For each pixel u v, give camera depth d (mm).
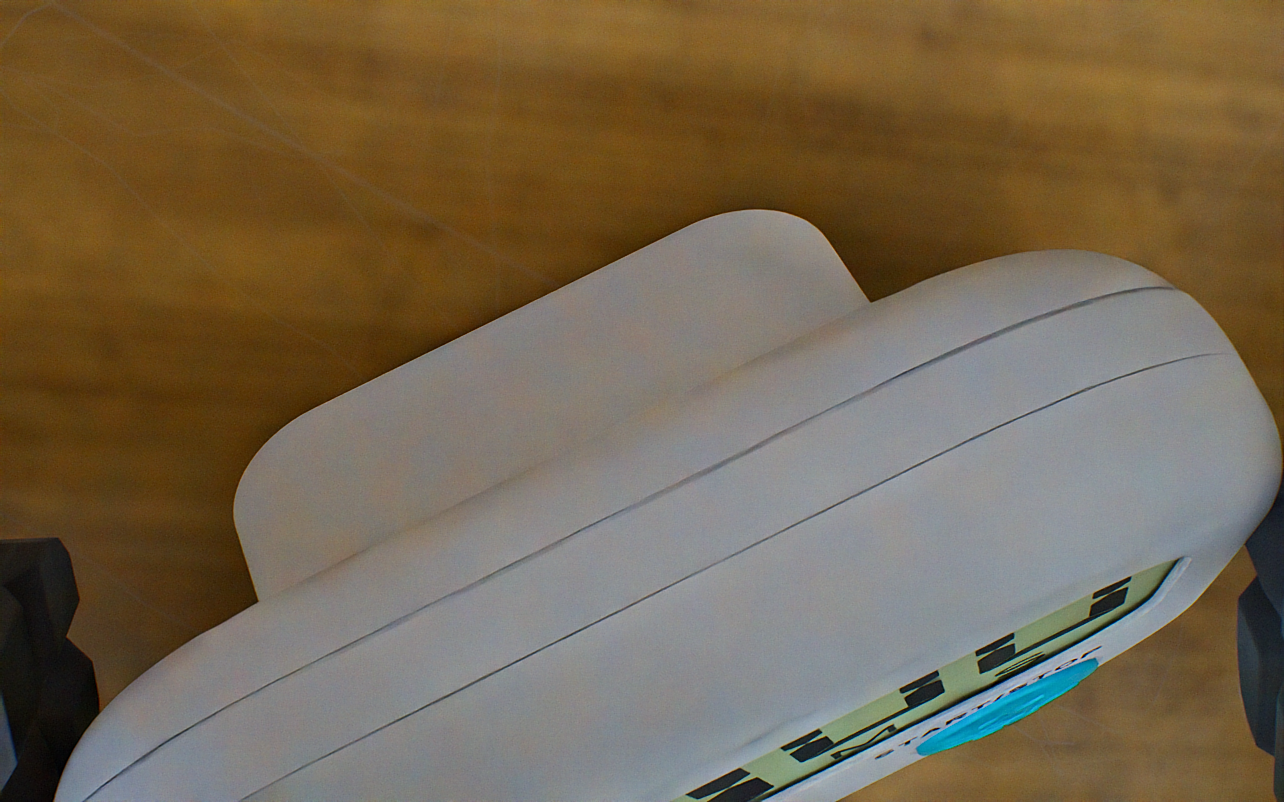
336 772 125
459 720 125
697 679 124
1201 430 130
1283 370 193
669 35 177
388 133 176
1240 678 154
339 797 124
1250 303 191
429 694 125
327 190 176
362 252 178
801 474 126
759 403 129
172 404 179
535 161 178
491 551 128
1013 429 126
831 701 127
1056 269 134
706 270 176
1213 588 197
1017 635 145
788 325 170
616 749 124
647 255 179
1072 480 126
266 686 127
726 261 176
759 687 125
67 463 178
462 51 175
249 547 172
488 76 176
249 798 125
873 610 125
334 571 132
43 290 175
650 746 125
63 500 179
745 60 179
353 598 129
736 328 171
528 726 124
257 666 128
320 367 180
